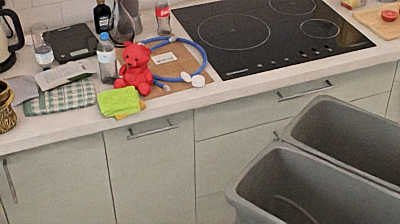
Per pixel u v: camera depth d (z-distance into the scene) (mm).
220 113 1924
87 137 1775
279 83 1888
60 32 2071
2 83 1632
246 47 2015
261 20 2167
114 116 1706
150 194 2027
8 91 1606
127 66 1927
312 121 1836
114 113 1709
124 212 2032
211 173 2081
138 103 1738
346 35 2079
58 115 1726
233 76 1874
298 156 1630
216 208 2208
